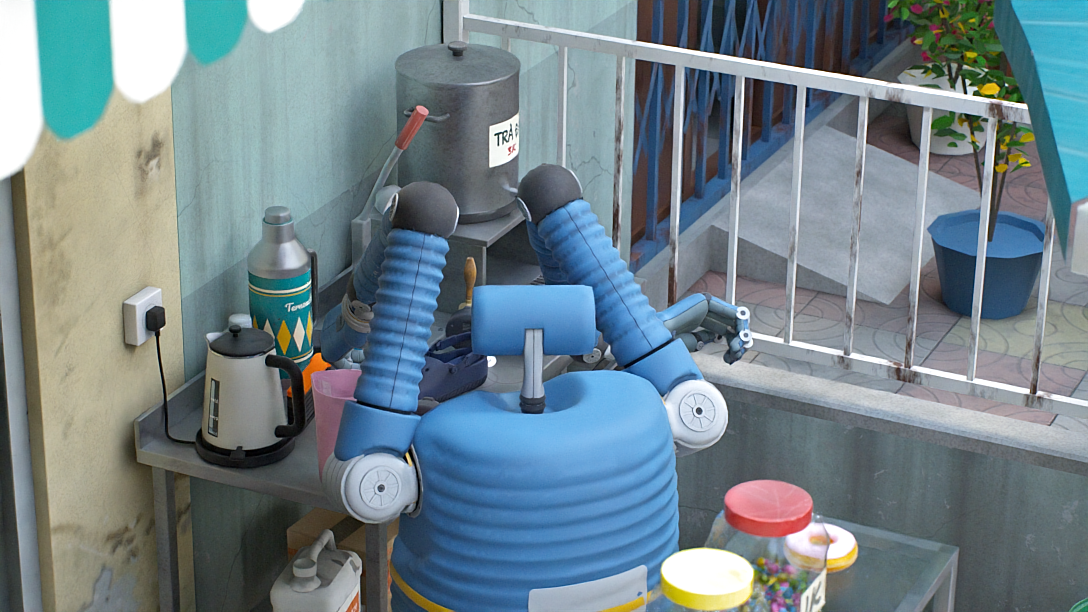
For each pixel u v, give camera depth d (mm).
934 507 5731
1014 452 5597
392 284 4372
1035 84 3283
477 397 4428
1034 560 5673
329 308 5568
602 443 4321
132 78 2136
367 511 4347
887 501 5776
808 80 5538
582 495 4306
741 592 3061
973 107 5401
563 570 4339
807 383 5837
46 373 4746
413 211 4372
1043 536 5642
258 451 4943
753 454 5880
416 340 4372
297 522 5435
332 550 5250
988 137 5417
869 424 5724
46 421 4775
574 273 4611
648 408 4423
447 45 5589
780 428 5825
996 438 5611
